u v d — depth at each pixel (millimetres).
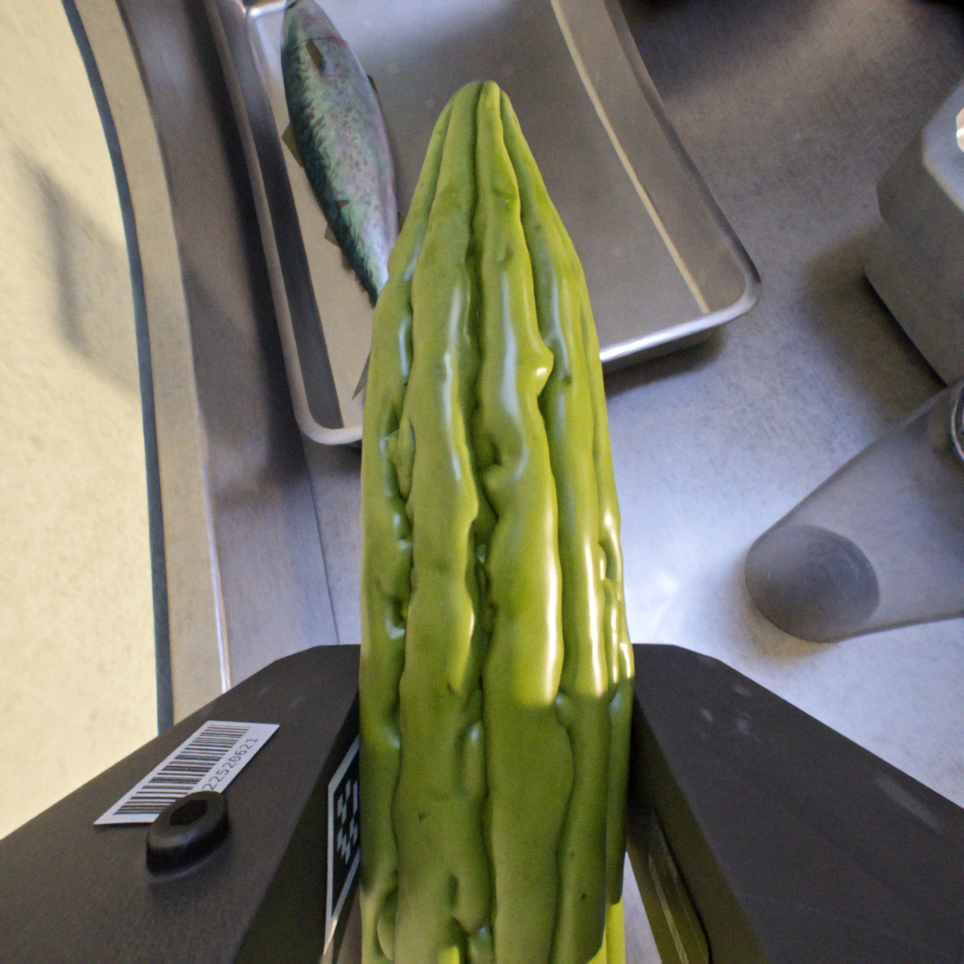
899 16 407
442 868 63
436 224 68
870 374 325
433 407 63
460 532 61
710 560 298
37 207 214
